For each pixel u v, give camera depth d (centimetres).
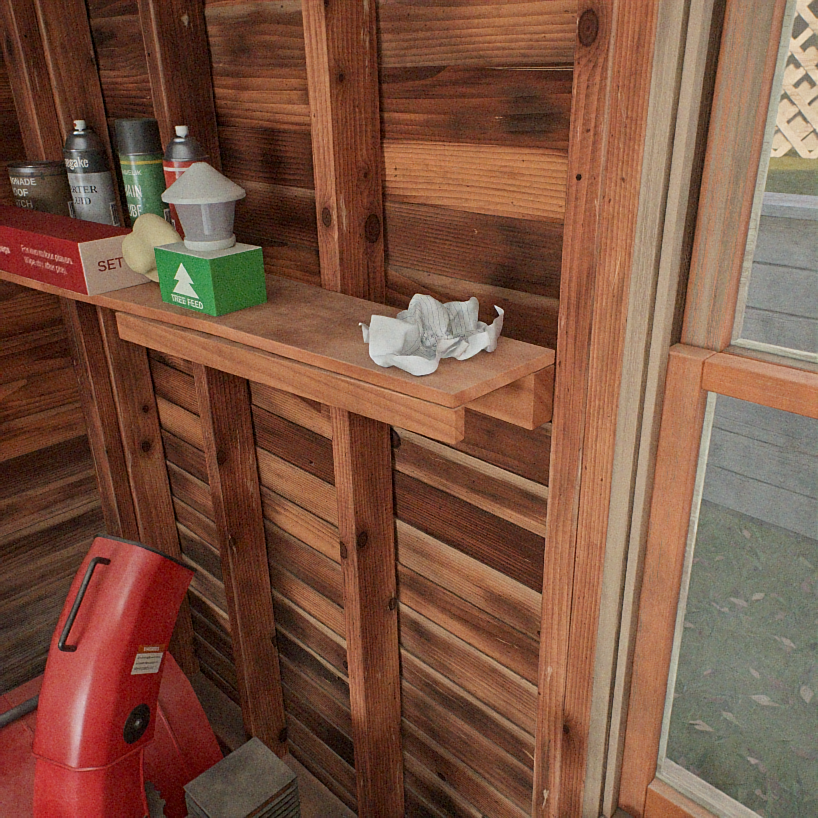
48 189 143.4
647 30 68.2
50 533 186.7
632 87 70.6
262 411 151.9
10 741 162.9
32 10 146.6
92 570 134.4
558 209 91.1
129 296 108.9
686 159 70.3
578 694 99.8
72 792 133.2
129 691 136.5
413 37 98.5
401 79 101.6
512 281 99.2
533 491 107.1
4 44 151.0
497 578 117.9
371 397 81.6
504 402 87.7
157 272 108.4
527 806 130.7
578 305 81.8
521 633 117.8
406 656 142.3
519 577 115.0
